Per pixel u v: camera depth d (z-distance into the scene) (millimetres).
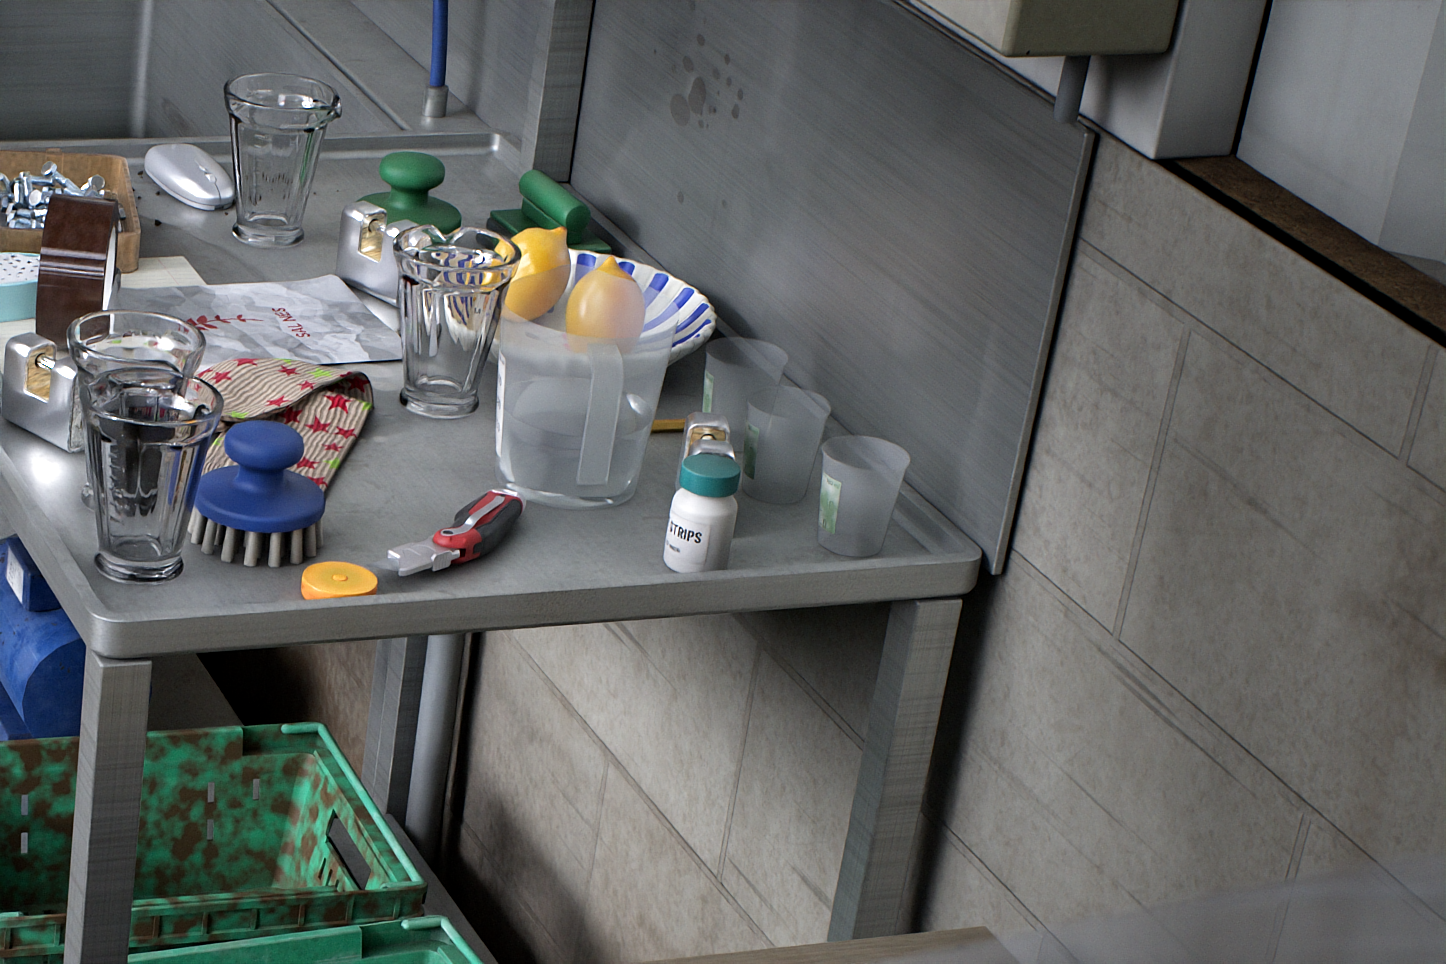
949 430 2498
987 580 2490
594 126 3011
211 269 2872
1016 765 2473
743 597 2405
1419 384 2029
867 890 2566
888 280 2562
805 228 2674
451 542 2409
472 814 3429
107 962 2395
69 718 3659
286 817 3290
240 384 2610
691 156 2844
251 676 4023
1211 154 2271
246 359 2634
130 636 2275
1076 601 2384
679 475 2528
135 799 2337
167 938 2987
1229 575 2217
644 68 2912
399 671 3402
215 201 2987
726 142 2784
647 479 2571
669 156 2881
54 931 2956
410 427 2621
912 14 2513
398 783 3458
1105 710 2361
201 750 3245
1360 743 2107
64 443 2528
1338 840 2135
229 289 2829
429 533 2462
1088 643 2374
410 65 3366
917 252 2520
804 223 2675
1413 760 2061
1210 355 2217
